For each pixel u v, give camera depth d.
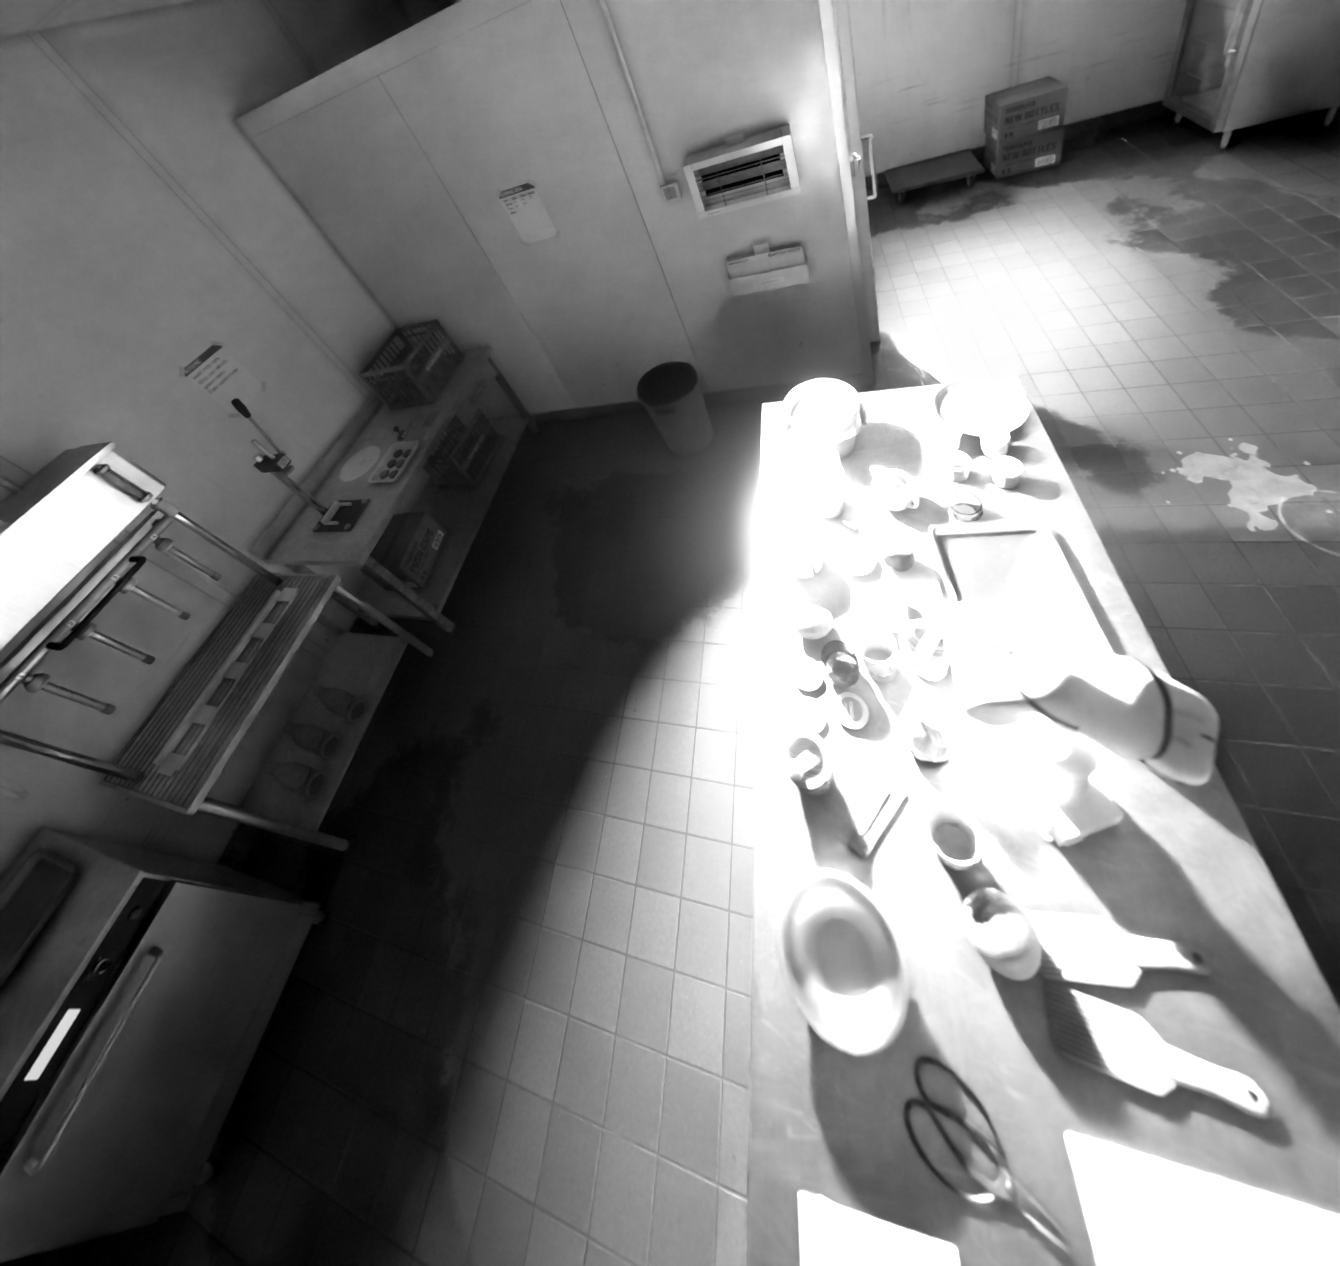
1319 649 1.552
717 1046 1.409
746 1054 1.382
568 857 1.833
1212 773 0.903
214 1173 1.564
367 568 2.301
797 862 1.007
